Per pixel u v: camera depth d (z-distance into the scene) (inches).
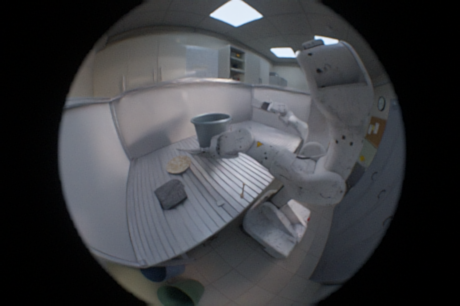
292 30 20.38
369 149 22.03
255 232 22.77
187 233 10.78
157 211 13.12
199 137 24.46
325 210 34.11
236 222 37.48
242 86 46.06
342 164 4.18
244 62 55.44
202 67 48.69
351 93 2.11
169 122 30.64
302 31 17.03
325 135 10.06
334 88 2.99
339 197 4.14
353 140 3.10
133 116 19.90
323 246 17.38
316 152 10.57
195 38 32.31
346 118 3.09
